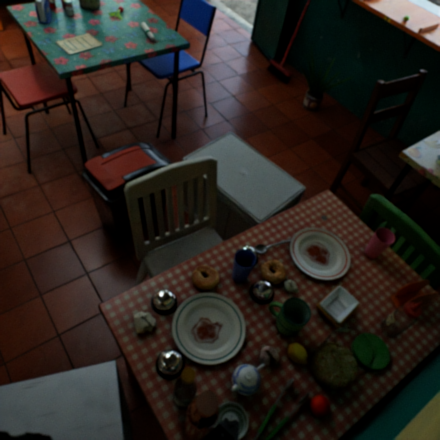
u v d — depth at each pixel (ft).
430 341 4.110
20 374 5.639
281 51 12.399
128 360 3.594
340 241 4.739
